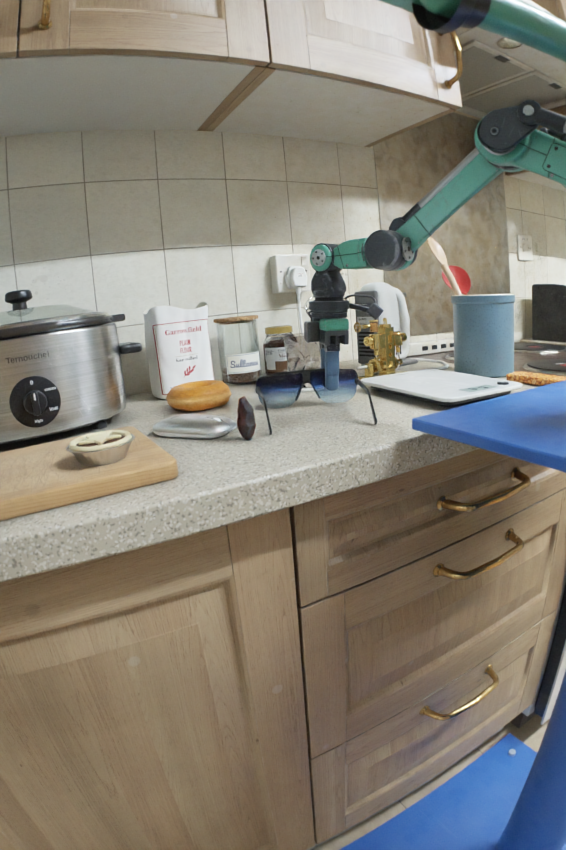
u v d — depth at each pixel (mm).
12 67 498
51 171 788
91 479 405
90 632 423
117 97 675
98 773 450
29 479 417
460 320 821
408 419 582
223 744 521
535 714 1013
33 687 400
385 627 607
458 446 541
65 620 403
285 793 596
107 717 443
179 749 493
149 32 532
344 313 653
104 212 853
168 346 826
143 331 941
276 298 1059
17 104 615
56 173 793
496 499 582
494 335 789
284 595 510
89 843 464
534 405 494
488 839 719
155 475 431
